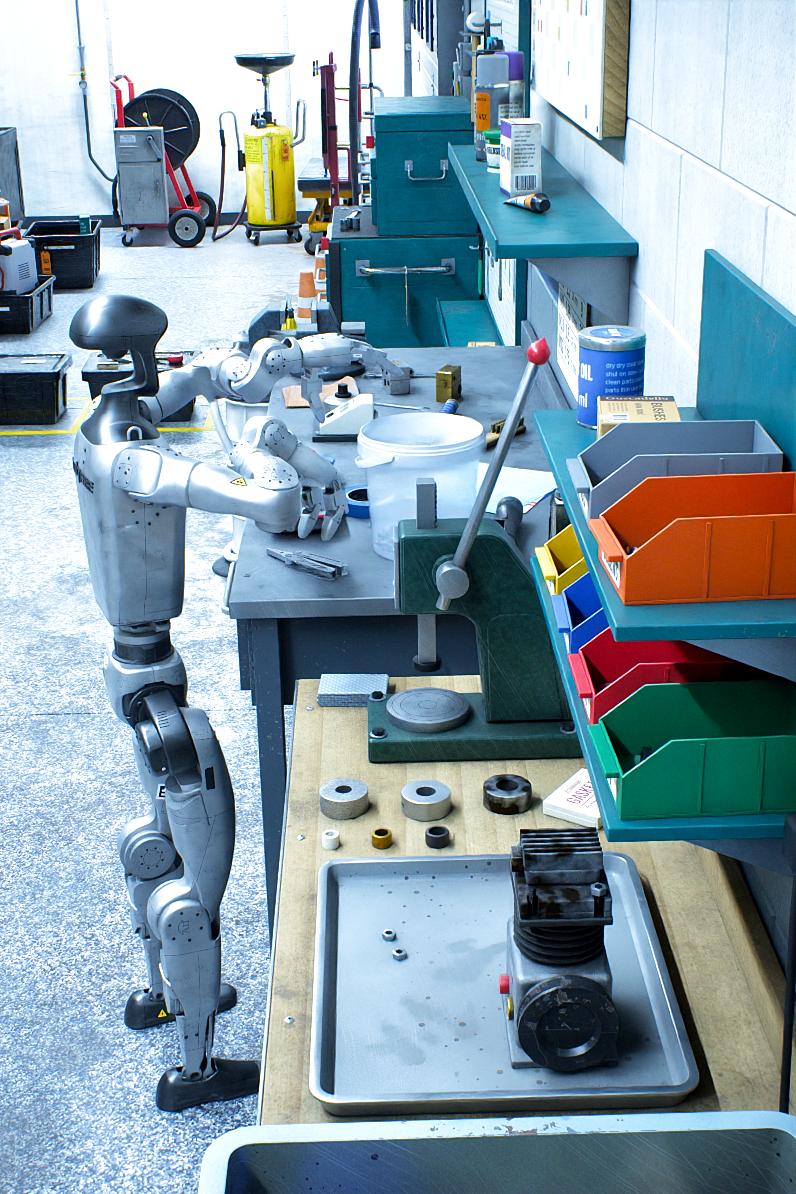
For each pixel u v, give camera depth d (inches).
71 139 441.56
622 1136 48.51
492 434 120.14
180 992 100.26
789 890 59.42
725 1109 56.29
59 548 203.89
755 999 61.50
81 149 442.63
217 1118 102.98
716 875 68.12
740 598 50.37
